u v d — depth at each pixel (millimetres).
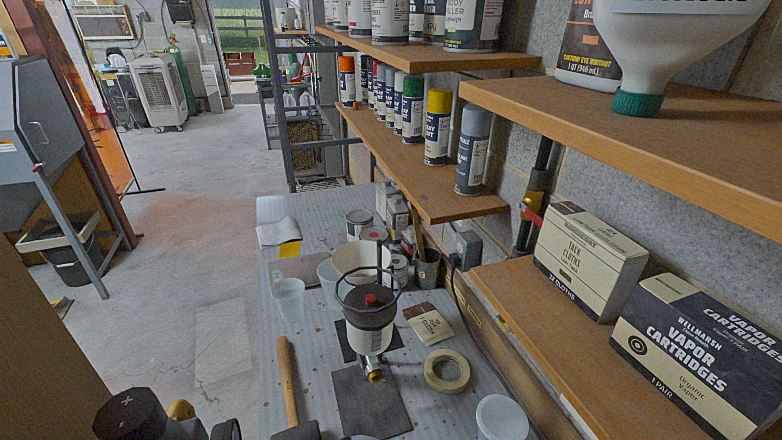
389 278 1136
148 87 4943
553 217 552
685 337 376
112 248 2521
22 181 1877
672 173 213
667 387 405
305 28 3733
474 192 830
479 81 427
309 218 1557
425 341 988
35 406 267
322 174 4105
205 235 3013
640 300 417
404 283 1156
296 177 4028
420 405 837
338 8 1089
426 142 971
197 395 1790
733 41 379
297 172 3905
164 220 3212
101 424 261
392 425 792
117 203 2663
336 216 1574
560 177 650
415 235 1164
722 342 345
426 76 1113
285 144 1656
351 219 1317
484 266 611
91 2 5216
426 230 1322
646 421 386
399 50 700
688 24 249
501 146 799
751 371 327
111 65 5100
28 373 265
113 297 2374
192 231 3063
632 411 395
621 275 455
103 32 5403
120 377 1871
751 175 196
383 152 1073
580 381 426
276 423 798
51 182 2189
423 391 868
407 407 833
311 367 922
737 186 185
